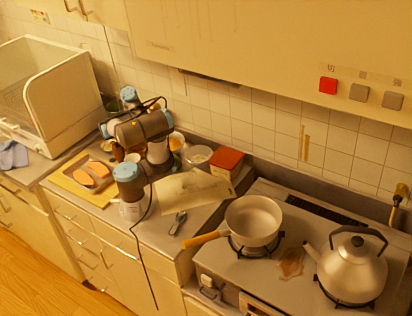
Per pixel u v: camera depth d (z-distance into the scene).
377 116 0.617
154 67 1.678
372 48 0.563
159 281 1.505
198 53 0.759
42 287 2.200
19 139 1.827
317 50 0.613
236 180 1.587
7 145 1.812
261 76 0.703
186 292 1.413
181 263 1.372
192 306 1.455
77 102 1.753
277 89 0.699
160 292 1.567
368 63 0.578
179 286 1.424
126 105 1.449
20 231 2.249
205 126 1.703
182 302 1.490
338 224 1.368
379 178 1.335
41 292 2.175
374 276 1.068
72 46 1.759
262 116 1.482
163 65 1.639
